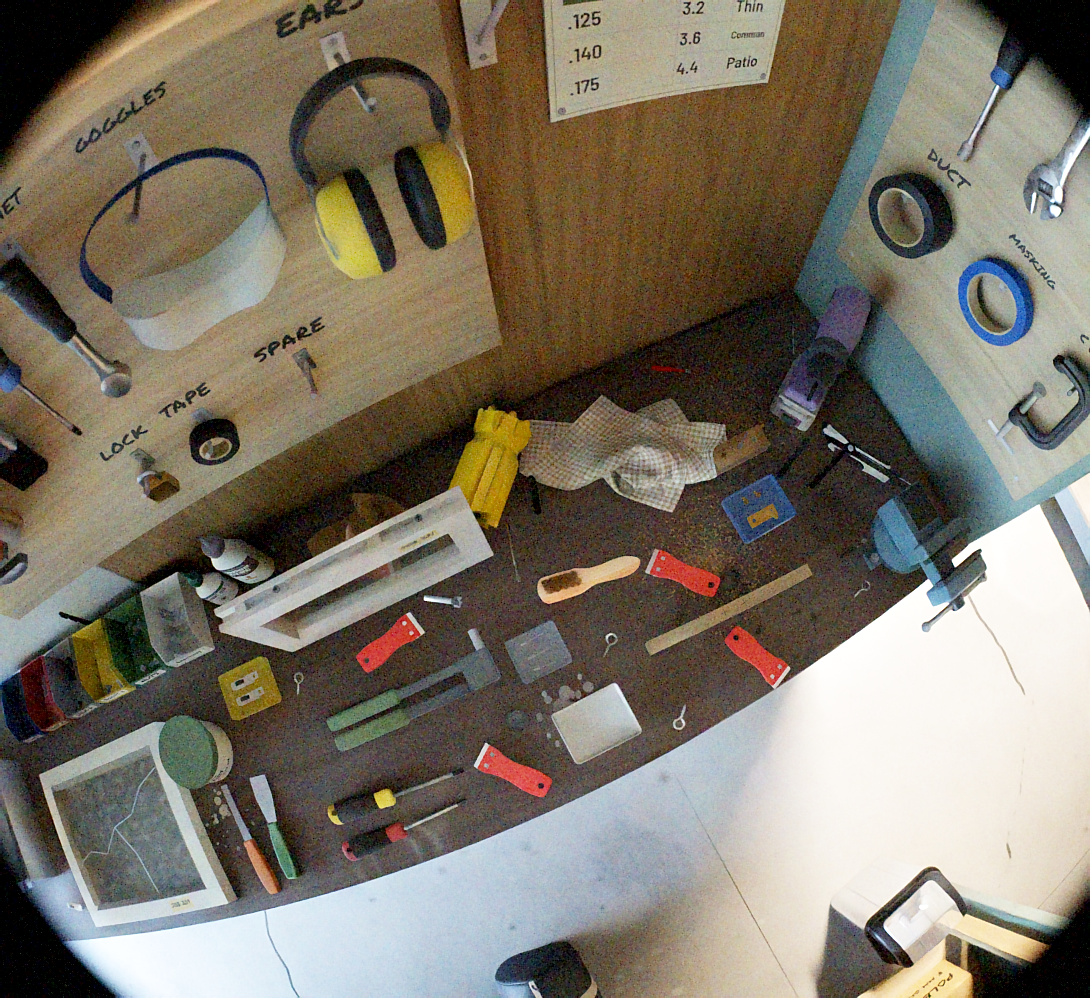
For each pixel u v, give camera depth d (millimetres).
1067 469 574
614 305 829
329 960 1345
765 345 969
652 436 882
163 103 269
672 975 1323
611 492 886
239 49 268
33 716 720
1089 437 507
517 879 1458
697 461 881
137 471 590
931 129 518
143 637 822
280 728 777
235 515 814
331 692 796
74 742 754
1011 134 408
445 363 747
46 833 681
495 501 820
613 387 947
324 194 368
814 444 903
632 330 914
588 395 943
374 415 790
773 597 824
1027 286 502
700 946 1355
